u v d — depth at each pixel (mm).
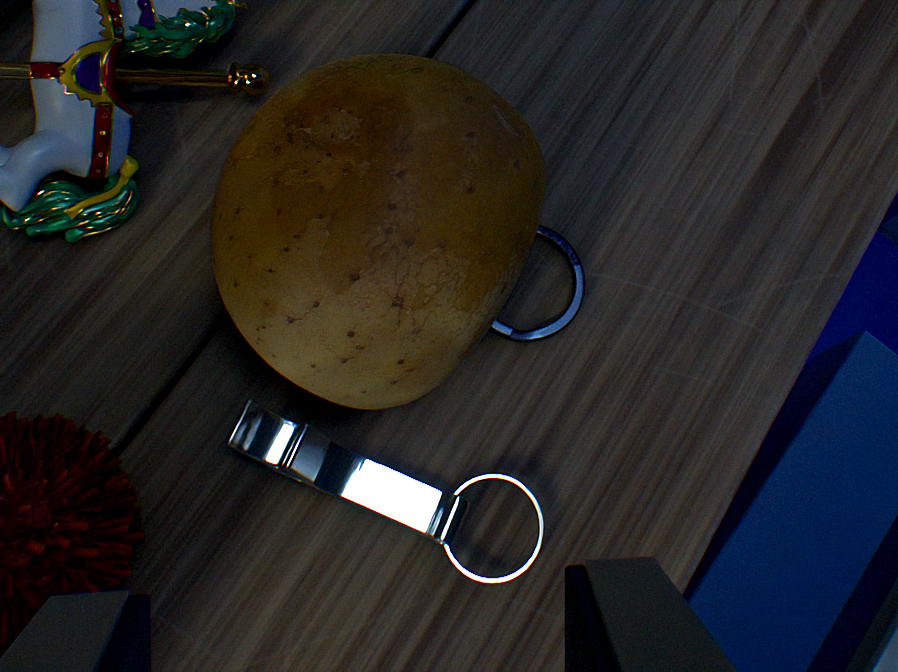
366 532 312
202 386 318
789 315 352
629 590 119
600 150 361
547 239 346
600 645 111
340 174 287
